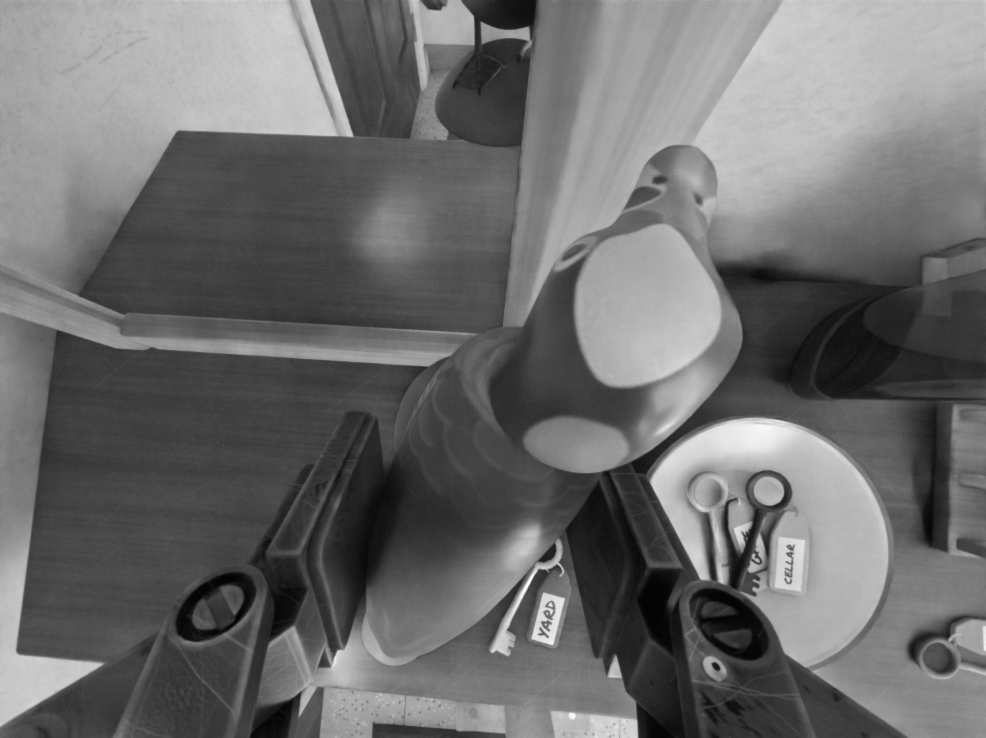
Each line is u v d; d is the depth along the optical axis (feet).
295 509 0.208
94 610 0.977
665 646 0.178
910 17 0.389
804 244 0.923
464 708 3.518
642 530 0.203
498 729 3.495
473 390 0.209
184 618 0.172
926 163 0.606
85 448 1.003
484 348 0.215
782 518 0.860
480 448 0.206
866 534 0.831
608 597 0.218
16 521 1.140
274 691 0.188
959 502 0.867
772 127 0.552
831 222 0.810
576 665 0.920
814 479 0.866
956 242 0.862
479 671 0.928
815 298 0.945
